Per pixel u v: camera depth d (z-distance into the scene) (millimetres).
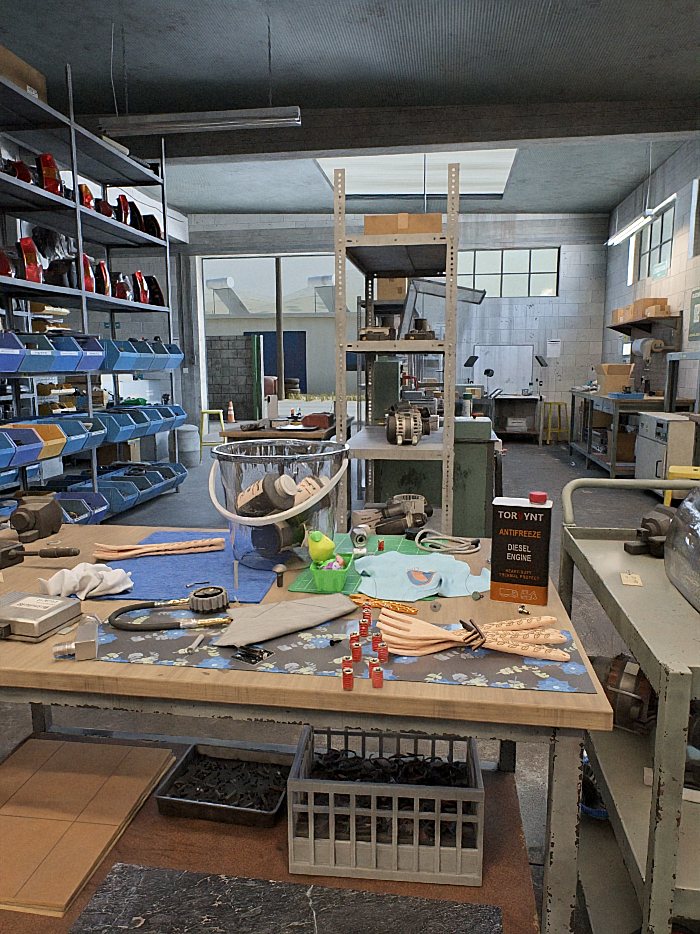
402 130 6118
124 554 1497
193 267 11113
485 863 1394
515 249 10436
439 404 4153
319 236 10724
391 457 2480
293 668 971
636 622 1067
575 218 10116
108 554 1504
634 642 975
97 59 5297
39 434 4294
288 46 4980
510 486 6675
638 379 8173
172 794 1577
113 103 6219
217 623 1121
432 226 2640
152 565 1464
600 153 7240
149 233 5899
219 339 14566
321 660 997
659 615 1096
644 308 7135
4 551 1452
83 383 9594
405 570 1410
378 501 3645
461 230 10388
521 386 10566
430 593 1276
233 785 1621
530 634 1038
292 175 8473
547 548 1203
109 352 4887
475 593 1251
